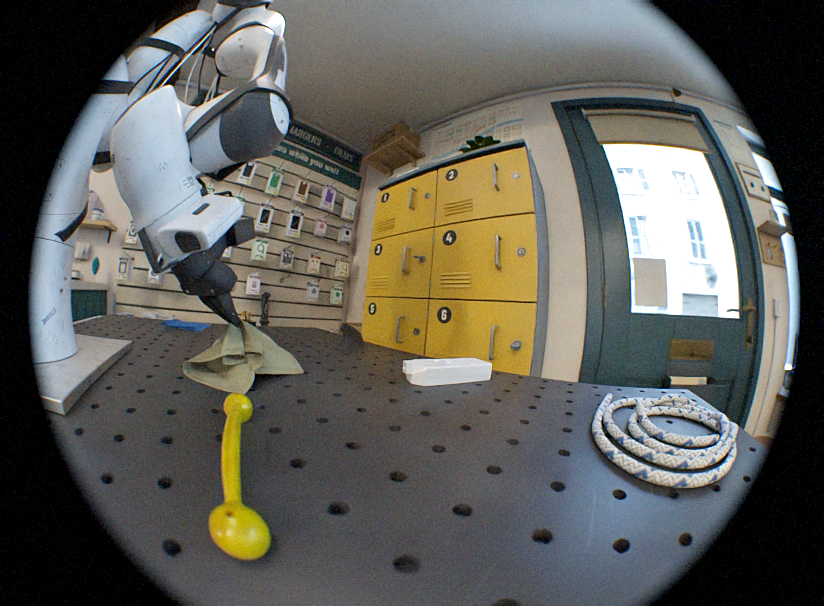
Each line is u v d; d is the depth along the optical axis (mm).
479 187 665
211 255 180
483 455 151
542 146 828
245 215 1036
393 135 1218
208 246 131
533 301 545
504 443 168
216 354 209
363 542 63
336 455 138
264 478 90
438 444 170
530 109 844
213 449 93
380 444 163
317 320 1496
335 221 1557
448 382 349
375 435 177
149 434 62
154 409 90
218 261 192
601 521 51
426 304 770
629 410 183
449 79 876
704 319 338
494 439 177
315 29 435
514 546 57
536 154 853
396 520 82
